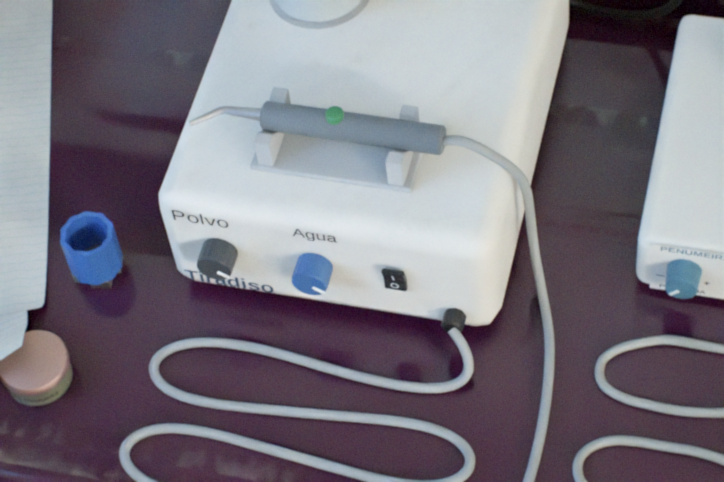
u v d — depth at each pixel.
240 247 1.104
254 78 1.134
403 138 1.058
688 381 1.096
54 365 1.115
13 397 1.131
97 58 1.290
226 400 1.111
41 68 1.288
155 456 1.098
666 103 1.159
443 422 1.095
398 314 1.142
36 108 1.267
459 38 1.138
